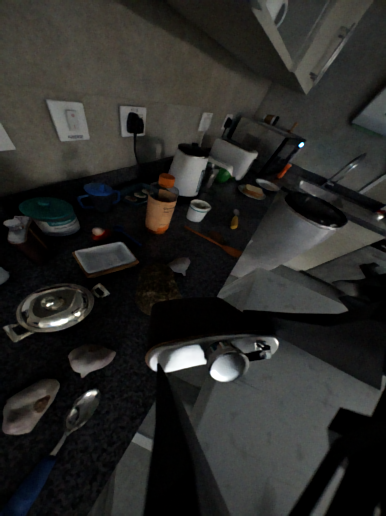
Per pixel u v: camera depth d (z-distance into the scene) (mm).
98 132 473
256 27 308
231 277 1659
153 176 803
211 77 685
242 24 322
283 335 116
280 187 1229
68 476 219
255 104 1264
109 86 417
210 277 501
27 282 354
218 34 473
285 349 389
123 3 337
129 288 408
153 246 517
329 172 1507
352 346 85
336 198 1534
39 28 278
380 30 928
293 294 512
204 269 514
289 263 1890
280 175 1327
